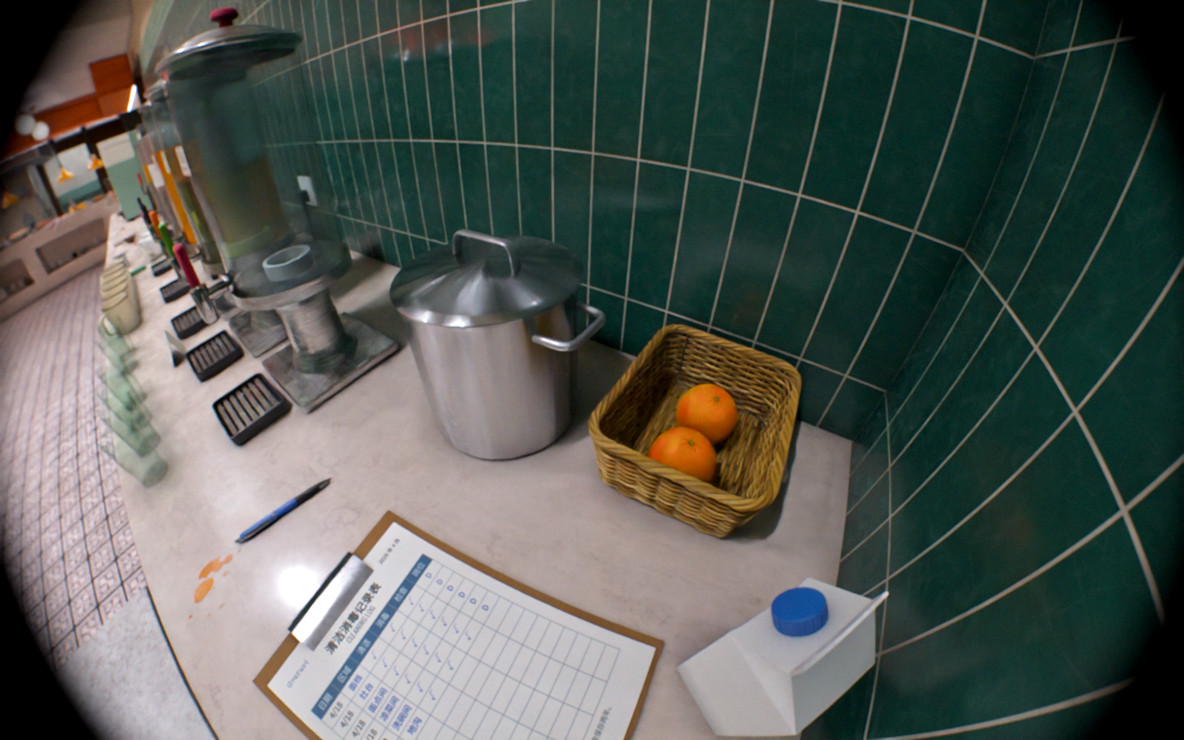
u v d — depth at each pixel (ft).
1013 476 0.498
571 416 1.616
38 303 8.160
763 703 0.525
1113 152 0.330
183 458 1.275
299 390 1.619
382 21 1.597
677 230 1.530
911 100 0.848
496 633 0.964
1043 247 0.551
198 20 2.617
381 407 1.656
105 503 3.295
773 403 1.730
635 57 1.209
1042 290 0.539
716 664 0.669
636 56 1.205
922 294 1.131
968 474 0.649
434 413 1.450
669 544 1.232
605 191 1.595
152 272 2.750
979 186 0.853
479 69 1.531
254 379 1.662
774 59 0.997
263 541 1.077
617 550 1.212
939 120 0.830
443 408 1.339
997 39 0.604
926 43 0.731
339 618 0.923
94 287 9.016
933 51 0.733
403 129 1.976
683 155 1.344
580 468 1.472
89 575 2.466
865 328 1.317
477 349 1.120
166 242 1.372
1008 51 0.603
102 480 3.552
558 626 0.995
